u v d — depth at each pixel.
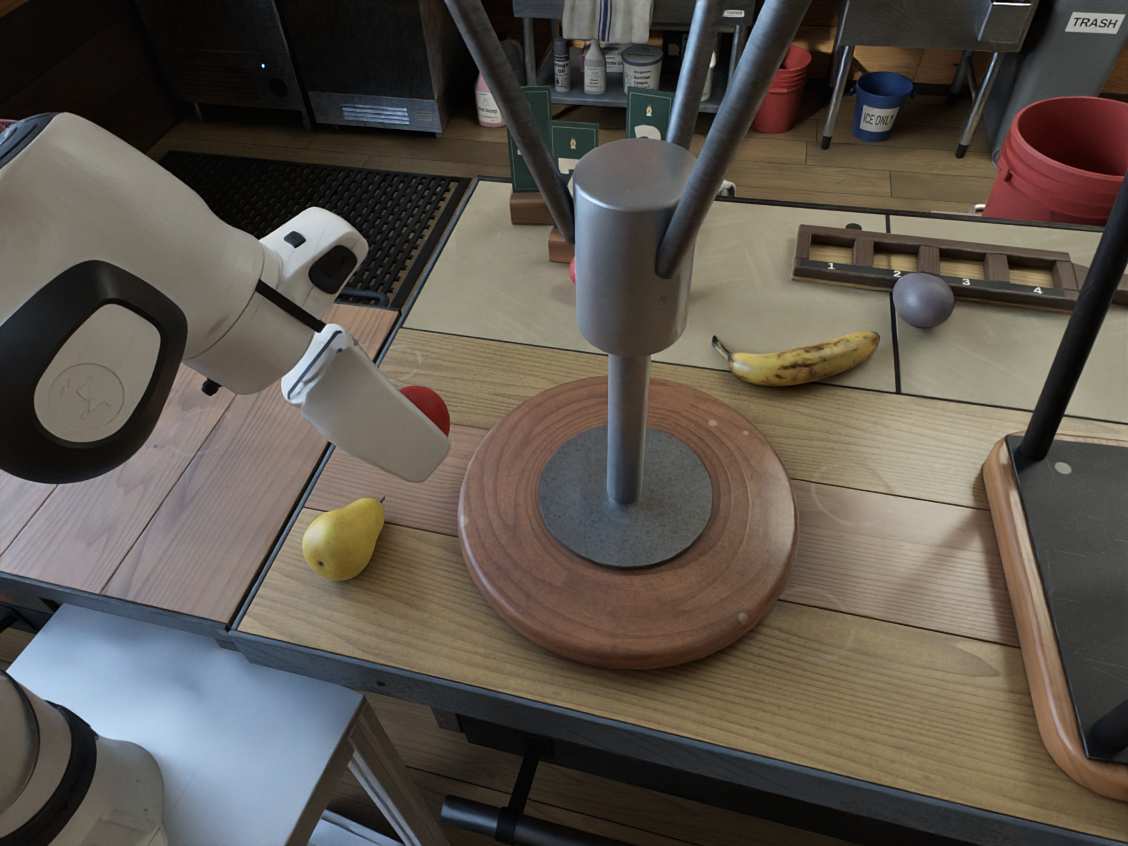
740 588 0.680
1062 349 0.668
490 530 0.736
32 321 0.361
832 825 1.460
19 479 0.861
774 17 0.321
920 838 1.392
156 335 0.396
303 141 3.438
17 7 2.770
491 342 0.959
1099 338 0.897
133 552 0.787
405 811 1.002
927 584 0.709
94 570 0.775
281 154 3.375
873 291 0.976
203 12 3.143
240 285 0.437
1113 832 0.570
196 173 3.291
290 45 3.184
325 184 3.172
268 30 3.128
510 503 0.755
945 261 0.995
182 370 0.961
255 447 0.869
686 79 0.502
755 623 0.672
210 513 0.813
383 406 0.467
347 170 3.234
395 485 0.821
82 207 0.374
